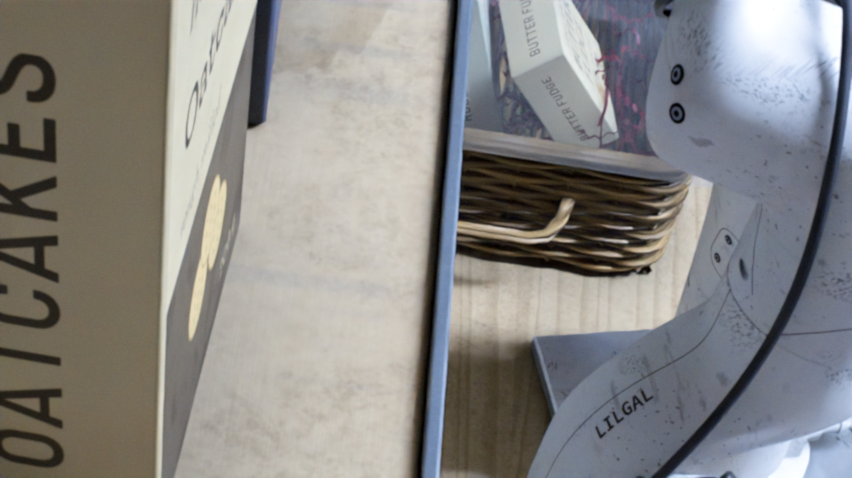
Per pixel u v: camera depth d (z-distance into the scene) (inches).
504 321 51.90
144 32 12.27
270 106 20.22
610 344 51.04
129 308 14.14
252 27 16.95
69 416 15.12
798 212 29.87
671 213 51.92
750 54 28.75
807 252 29.56
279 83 20.49
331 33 21.18
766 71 28.71
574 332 51.93
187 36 12.83
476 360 50.80
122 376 14.70
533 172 50.71
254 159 19.63
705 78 28.95
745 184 29.77
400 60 21.00
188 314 15.70
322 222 19.12
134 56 12.42
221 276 17.94
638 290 53.32
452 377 50.29
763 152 29.08
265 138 19.87
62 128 12.94
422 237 19.14
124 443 15.28
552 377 49.98
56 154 13.12
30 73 12.62
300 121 20.12
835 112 28.47
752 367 31.02
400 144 20.05
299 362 17.82
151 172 13.14
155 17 12.17
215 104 15.13
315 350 17.94
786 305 30.25
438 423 17.31
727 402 31.44
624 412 33.10
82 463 15.53
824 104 28.65
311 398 17.53
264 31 19.04
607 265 53.16
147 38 12.30
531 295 52.69
